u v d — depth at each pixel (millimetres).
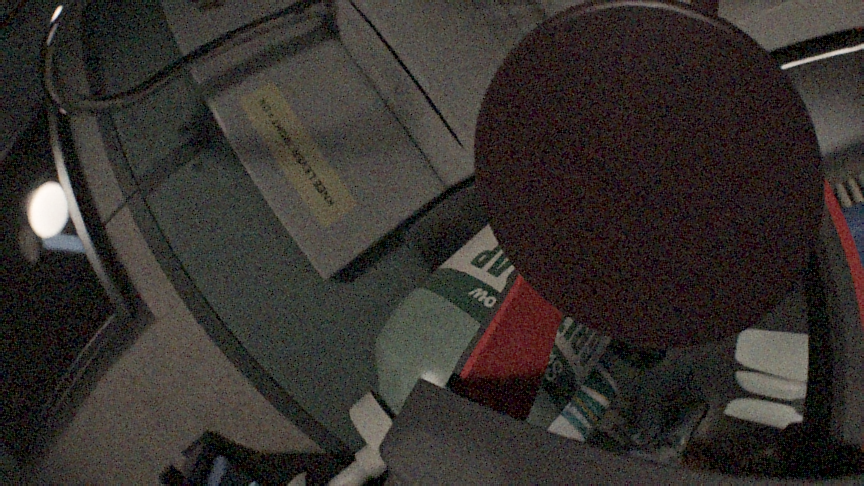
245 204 300
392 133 363
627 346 303
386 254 374
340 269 328
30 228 130
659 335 58
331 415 328
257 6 278
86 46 155
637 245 52
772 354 136
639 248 52
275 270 313
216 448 249
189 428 244
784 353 124
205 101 273
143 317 234
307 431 311
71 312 169
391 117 363
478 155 69
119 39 190
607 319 67
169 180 255
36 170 131
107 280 199
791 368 118
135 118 226
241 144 280
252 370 291
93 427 167
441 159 362
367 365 354
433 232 383
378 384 358
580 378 179
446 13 295
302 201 312
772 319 137
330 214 325
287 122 304
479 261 200
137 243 235
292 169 306
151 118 238
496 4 327
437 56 290
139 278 235
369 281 363
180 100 256
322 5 278
